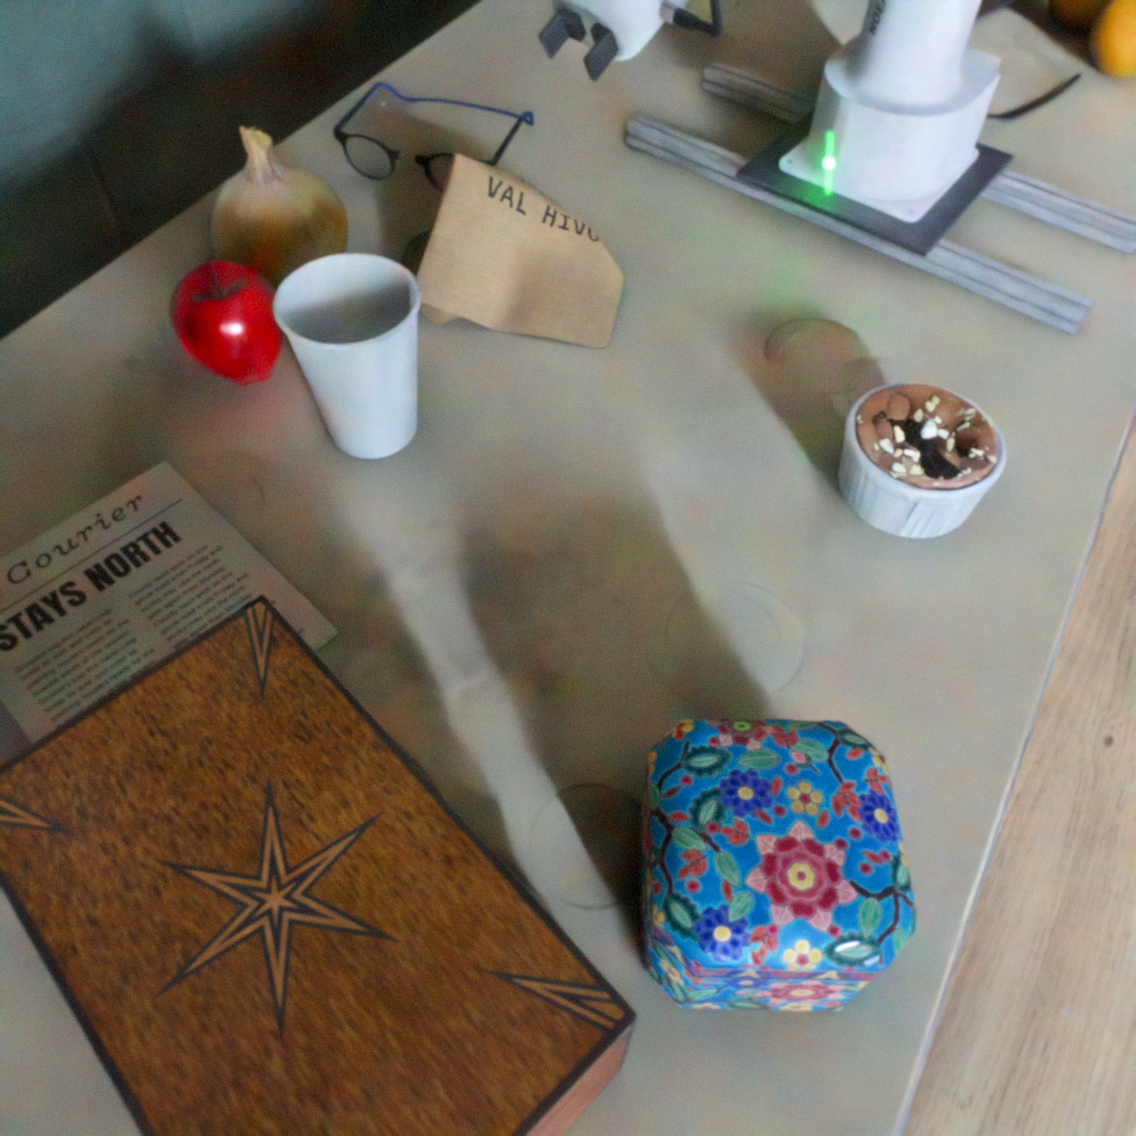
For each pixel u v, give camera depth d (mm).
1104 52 956
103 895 376
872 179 784
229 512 630
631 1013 353
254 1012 352
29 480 645
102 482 645
